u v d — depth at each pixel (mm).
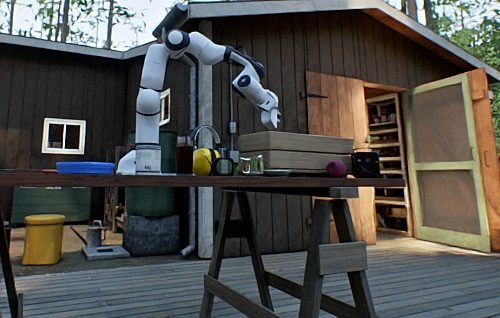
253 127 3749
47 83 6191
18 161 5793
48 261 3045
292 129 3952
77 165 1017
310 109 4075
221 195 3474
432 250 3886
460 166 4066
